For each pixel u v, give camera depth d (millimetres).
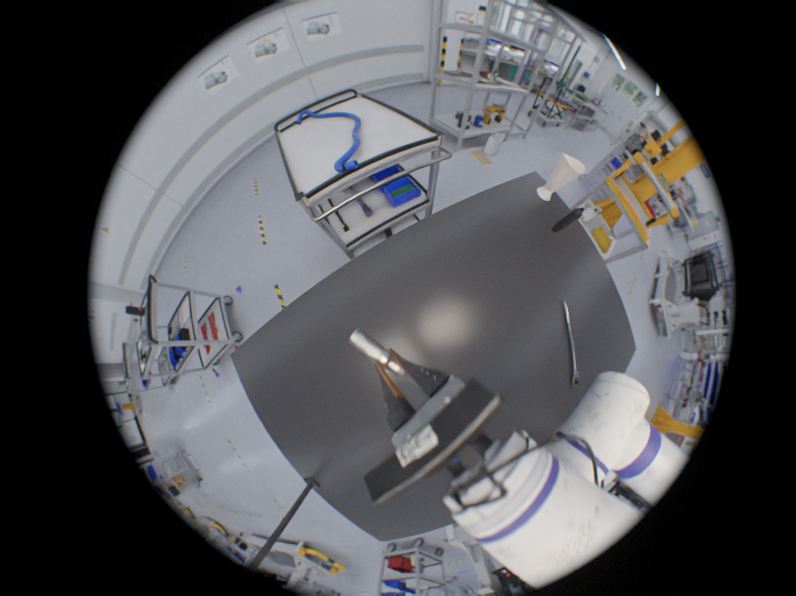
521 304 530
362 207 773
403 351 508
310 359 502
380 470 82
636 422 62
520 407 462
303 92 1391
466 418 85
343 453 434
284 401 469
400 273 553
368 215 766
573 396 454
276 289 1277
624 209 558
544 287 541
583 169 383
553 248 571
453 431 83
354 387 486
